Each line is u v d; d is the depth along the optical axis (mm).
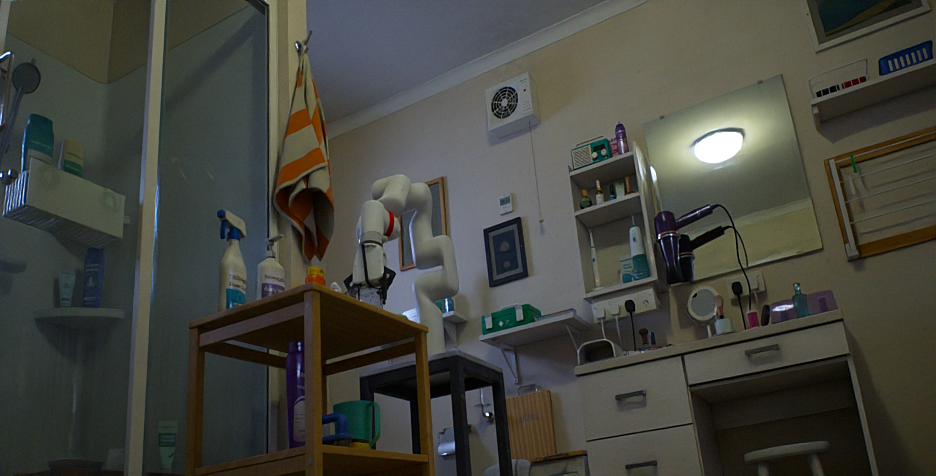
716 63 3281
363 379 2466
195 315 2456
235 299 1897
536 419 3280
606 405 2733
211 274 2464
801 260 2917
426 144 3993
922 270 2695
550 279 3437
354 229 4107
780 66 3136
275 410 2179
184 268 2538
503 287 3551
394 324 2002
